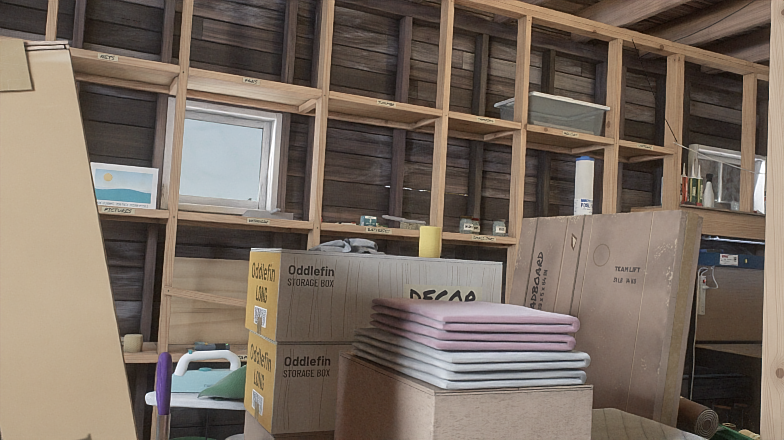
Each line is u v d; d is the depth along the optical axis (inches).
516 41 180.77
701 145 209.80
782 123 79.94
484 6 156.45
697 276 195.30
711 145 217.38
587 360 54.01
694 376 204.87
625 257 104.39
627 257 104.01
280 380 72.17
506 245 160.82
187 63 126.20
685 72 207.64
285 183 152.10
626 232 105.30
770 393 78.79
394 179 165.19
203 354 90.24
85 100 138.28
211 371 90.30
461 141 176.84
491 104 181.28
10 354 31.75
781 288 78.52
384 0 163.85
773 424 78.17
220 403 86.36
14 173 32.01
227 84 131.93
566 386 53.30
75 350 32.94
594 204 193.26
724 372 217.33
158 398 70.11
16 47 32.12
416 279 79.59
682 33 190.02
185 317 138.61
